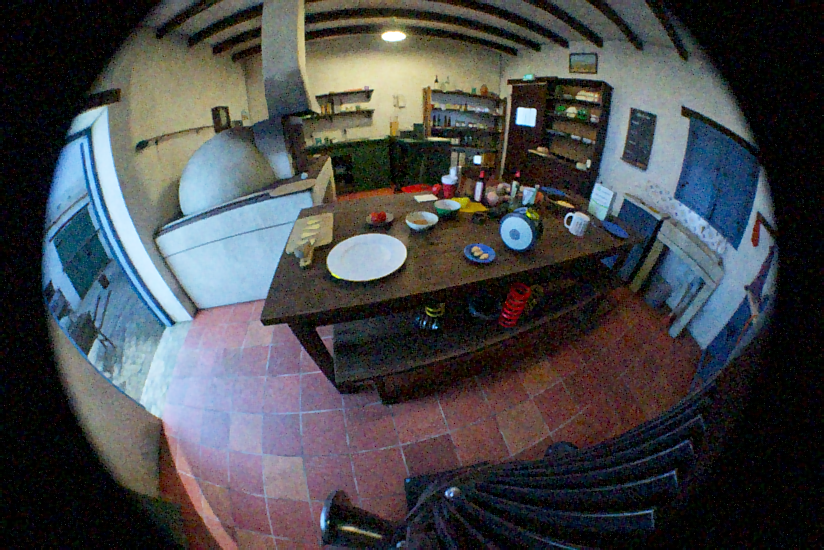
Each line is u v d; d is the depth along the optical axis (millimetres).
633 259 1444
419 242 796
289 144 1311
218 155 1026
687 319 818
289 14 677
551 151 2672
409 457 763
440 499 246
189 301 1319
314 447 767
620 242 827
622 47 718
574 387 946
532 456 691
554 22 1046
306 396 990
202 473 429
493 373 1105
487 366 1145
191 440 564
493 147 3830
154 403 614
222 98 1610
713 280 536
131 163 540
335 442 804
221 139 1046
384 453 778
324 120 3021
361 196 3385
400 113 3275
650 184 1313
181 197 1009
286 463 667
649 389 742
